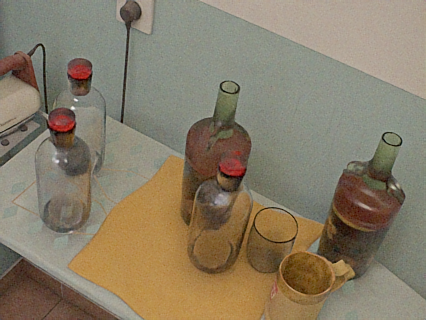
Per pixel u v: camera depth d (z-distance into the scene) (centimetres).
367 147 120.8
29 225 122.1
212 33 124.7
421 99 109.8
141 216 126.9
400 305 119.7
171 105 140.8
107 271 117.1
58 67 153.0
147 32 131.8
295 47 116.9
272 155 133.9
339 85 116.6
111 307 113.1
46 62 154.2
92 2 136.0
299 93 122.0
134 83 142.9
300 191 135.4
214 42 125.6
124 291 114.4
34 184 129.2
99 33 140.0
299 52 117.1
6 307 209.9
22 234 120.5
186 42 129.1
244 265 121.8
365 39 109.1
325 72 116.6
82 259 118.1
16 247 119.1
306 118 124.4
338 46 112.5
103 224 124.4
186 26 126.9
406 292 121.9
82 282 115.0
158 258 120.5
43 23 147.3
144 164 136.7
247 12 118.2
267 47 120.0
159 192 131.7
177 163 137.7
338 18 109.6
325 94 119.2
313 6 110.7
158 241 123.2
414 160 117.1
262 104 128.0
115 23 136.0
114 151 138.3
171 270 119.0
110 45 140.3
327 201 133.2
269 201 133.7
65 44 147.4
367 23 107.4
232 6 119.1
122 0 130.5
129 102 147.1
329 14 110.0
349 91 116.2
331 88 117.8
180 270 119.3
